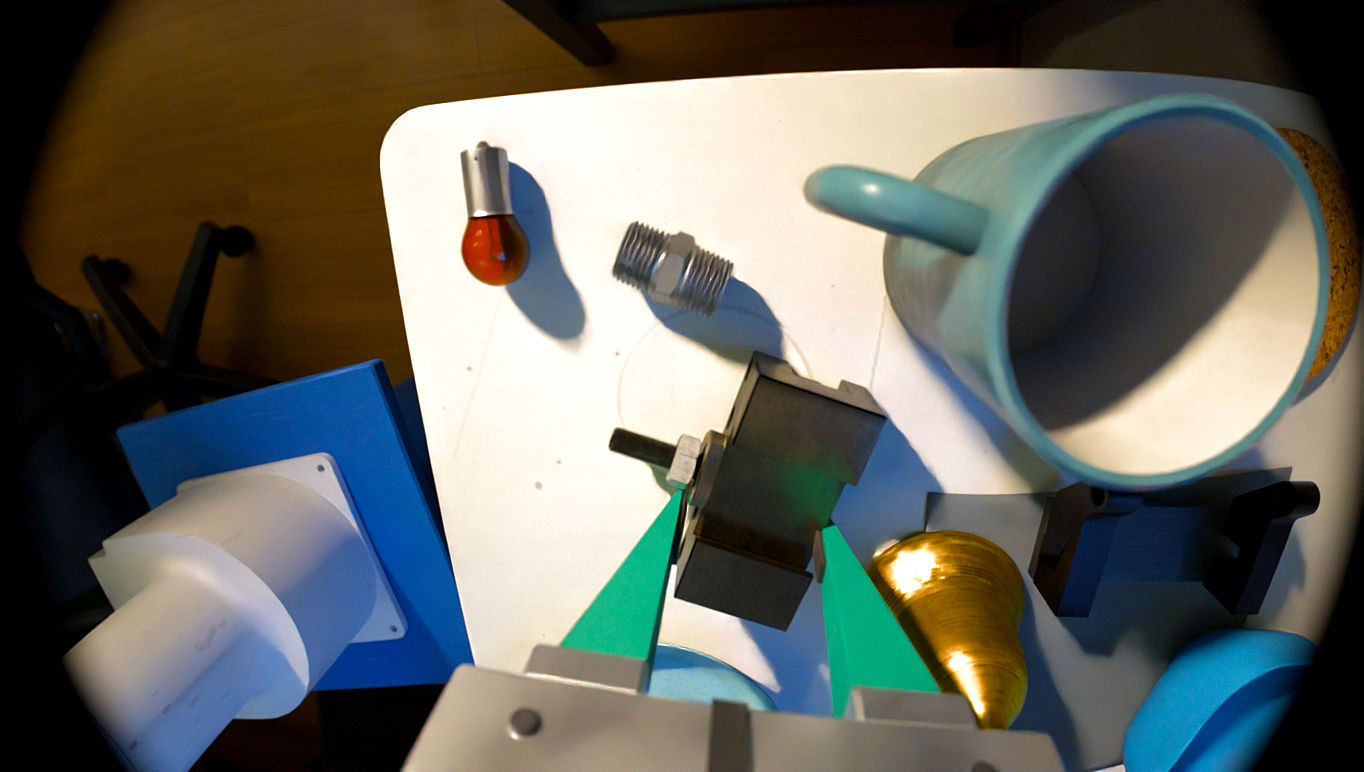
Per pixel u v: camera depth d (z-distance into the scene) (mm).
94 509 623
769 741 115
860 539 234
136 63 935
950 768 110
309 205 990
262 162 974
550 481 238
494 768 105
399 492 340
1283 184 103
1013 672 183
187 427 342
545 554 248
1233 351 128
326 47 910
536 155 202
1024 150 120
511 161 203
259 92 939
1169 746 205
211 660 251
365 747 1234
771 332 213
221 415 337
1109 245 183
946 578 214
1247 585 192
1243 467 212
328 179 974
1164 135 121
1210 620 232
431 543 348
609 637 153
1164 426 133
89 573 663
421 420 461
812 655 252
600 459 233
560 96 196
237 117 954
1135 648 239
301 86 931
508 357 224
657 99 193
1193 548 212
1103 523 190
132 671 216
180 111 957
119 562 285
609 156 200
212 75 935
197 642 249
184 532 274
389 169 207
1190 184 133
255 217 1004
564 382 225
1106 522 190
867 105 189
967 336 124
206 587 271
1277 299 117
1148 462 123
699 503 206
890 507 229
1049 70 180
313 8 893
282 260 1023
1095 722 252
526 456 235
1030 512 223
